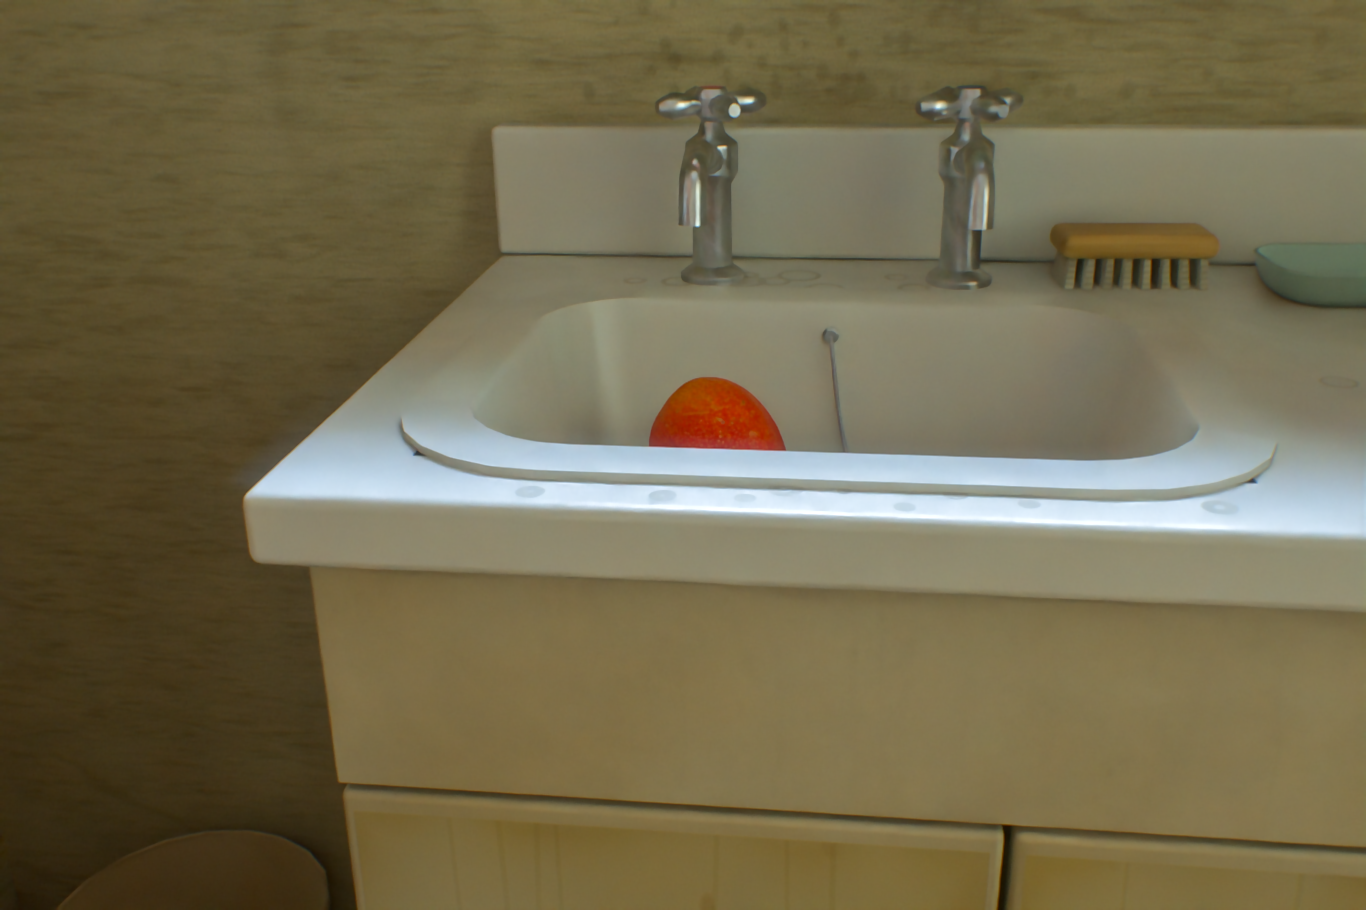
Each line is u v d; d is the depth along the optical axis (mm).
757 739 599
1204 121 888
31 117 985
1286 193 872
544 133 916
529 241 946
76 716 1187
